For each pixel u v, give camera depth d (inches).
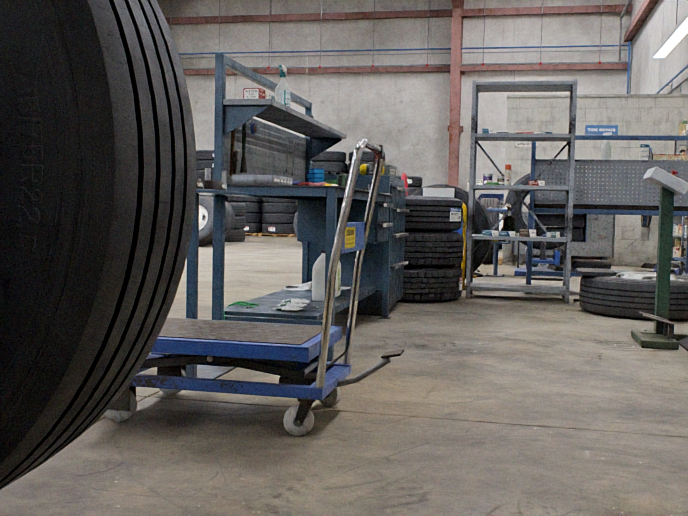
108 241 36.06
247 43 940.43
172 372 125.06
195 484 85.31
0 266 35.98
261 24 935.81
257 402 122.31
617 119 494.25
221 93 158.22
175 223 42.10
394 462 94.42
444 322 217.79
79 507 78.04
